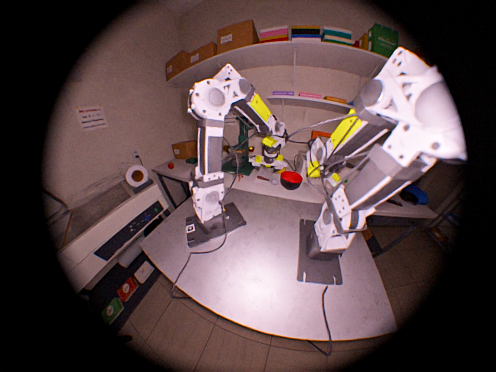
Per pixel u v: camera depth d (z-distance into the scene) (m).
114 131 0.421
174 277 0.150
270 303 0.126
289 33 0.399
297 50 0.378
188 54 0.507
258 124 0.328
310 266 0.184
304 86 0.638
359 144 0.142
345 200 0.135
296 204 0.410
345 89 0.523
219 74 0.155
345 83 0.496
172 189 1.191
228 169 0.732
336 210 0.153
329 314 0.084
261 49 0.410
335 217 0.150
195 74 0.647
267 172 0.745
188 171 0.765
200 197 0.220
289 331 0.073
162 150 0.964
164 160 1.017
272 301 0.130
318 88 0.607
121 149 0.516
